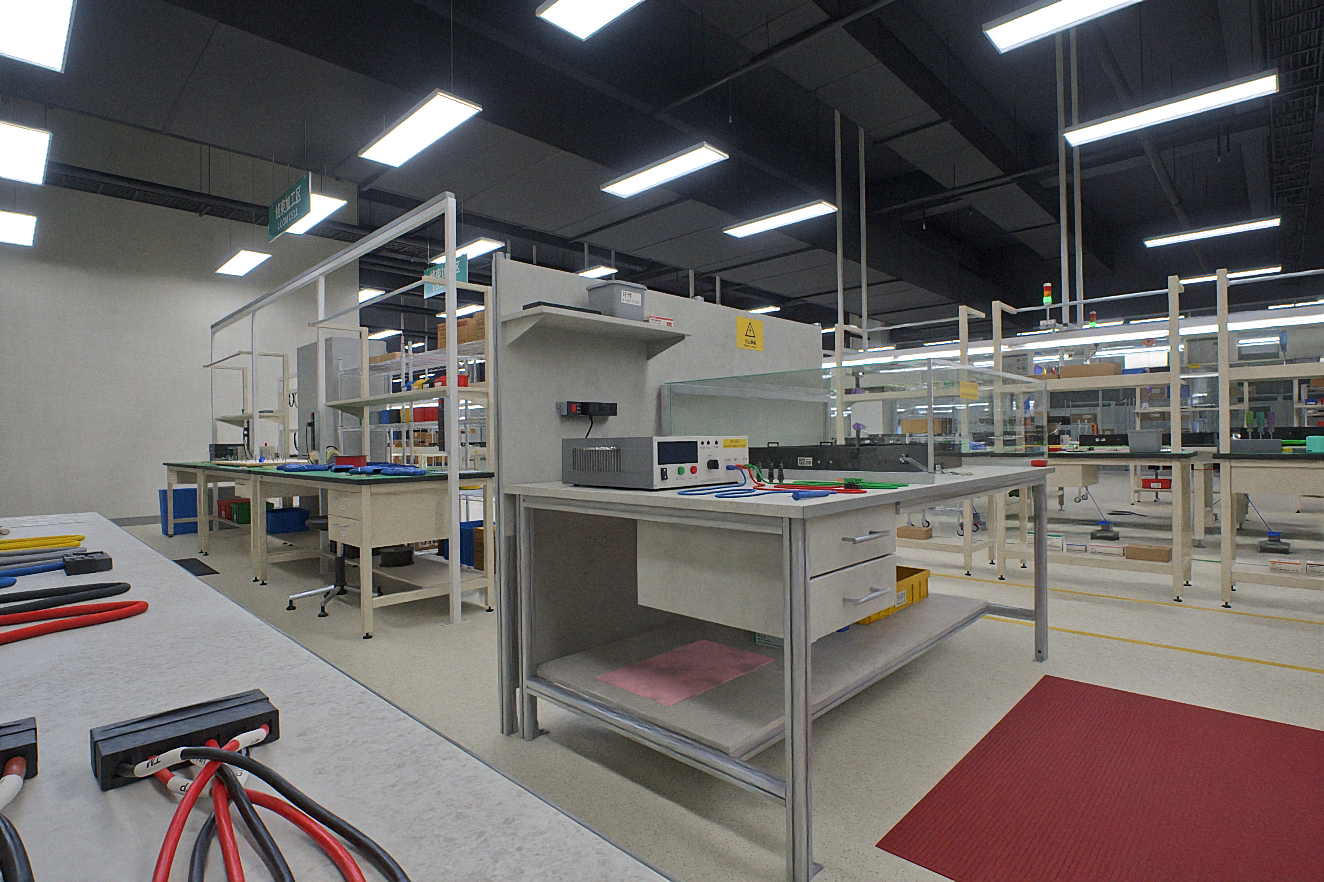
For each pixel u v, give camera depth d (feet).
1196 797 5.225
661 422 8.268
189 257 25.810
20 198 22.224
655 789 5.573
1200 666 8.209
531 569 6.564
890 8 20.930
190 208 24.366
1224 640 9.208
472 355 14.365
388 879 0.648
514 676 6.691
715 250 27.246
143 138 24.734
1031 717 6.813
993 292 43.051
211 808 0.776
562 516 7.137
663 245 26.441
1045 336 20.047
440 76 15.038
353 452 17.998
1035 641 8.670
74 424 23.250
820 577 4.554
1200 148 28.145
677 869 4.517
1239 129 26.577
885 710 7.113
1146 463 11.689
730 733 5.115
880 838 4.828
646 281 51.488
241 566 16.007
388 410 16.266
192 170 25.885
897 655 6.990
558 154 17.812
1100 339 19.316
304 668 1.268
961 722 6.772
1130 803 5.166
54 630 1.512
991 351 21.455
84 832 0.725
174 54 12.814
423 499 10.771
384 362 15.528
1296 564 10.574
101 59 12.888
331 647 9.564
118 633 1.510
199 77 13.660
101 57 12.820
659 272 49.941
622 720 5.524
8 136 13.913
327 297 29.593
